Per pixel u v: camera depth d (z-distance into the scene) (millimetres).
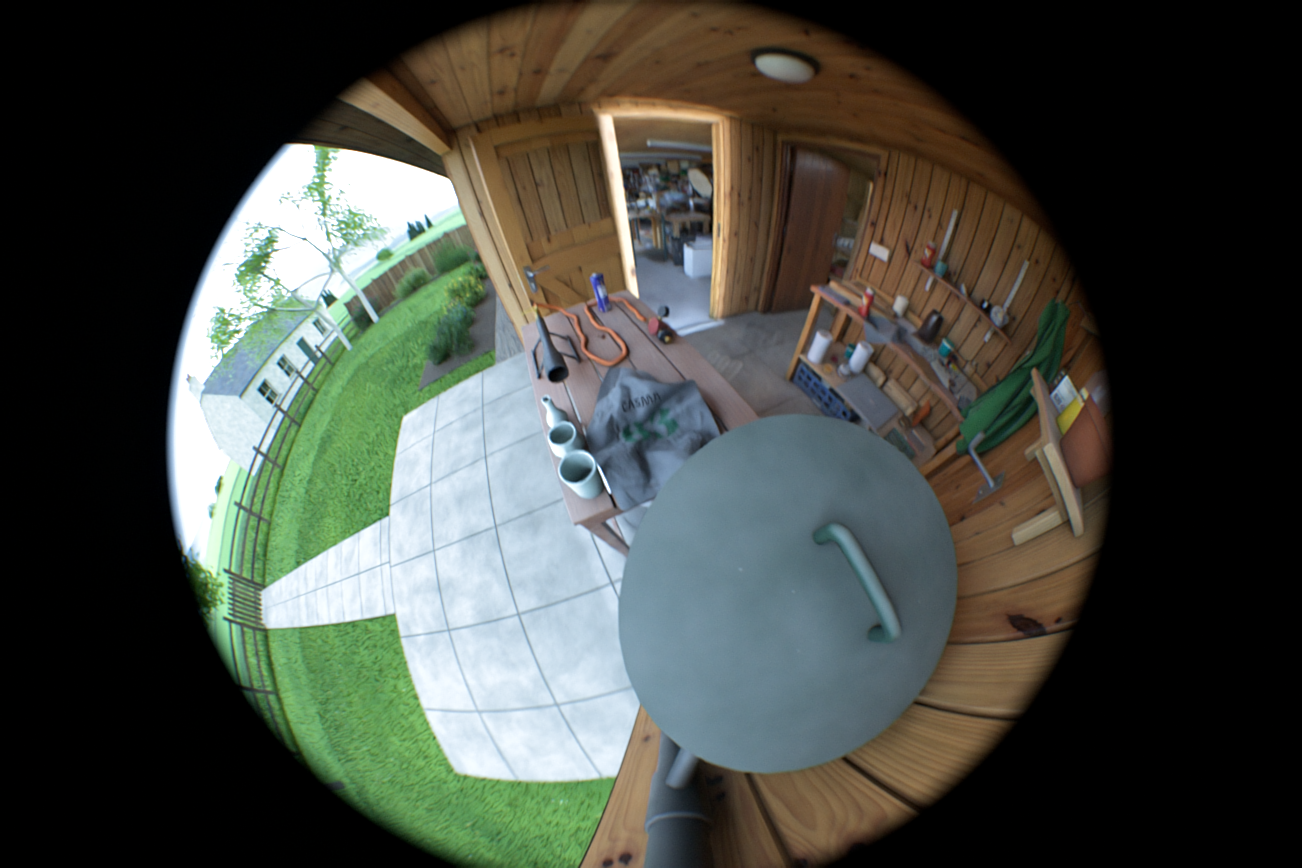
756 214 1526
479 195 841
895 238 774
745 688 140
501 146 563
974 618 110
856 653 129
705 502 237
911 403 1211
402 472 1834
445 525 1529
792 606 168
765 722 117
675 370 742
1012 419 287
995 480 284
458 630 1127
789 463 245
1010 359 390
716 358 2108
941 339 842
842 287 1125
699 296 2746
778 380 1922
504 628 1152
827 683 122
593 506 548
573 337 895
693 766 142
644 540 227
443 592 1264
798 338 2208
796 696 124
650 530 232
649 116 713
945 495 576
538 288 1350
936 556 156
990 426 383
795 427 272
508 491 1636
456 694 866
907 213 570
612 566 1331
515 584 1300
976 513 304
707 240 3037
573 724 824
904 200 520
